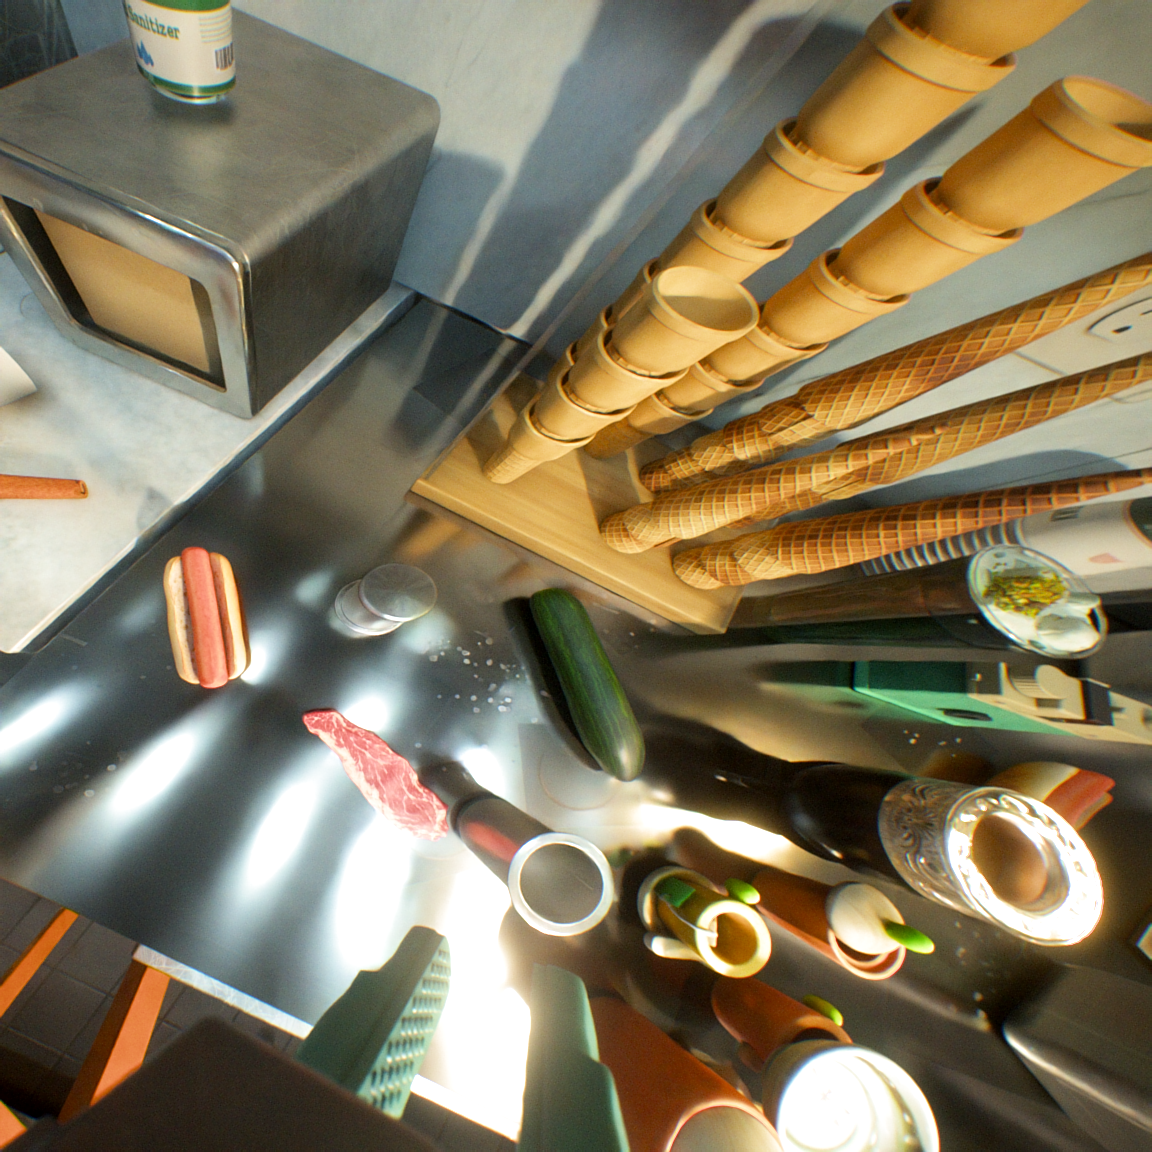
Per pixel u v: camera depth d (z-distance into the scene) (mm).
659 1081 188
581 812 272
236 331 233
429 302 398
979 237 154
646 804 280
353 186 228
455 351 383
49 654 257
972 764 324
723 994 243
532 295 357
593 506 326
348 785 258
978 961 278
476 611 306
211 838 239
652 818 277
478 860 255
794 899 248
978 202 148
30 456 295
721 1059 240
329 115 230
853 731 319
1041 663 366
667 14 209
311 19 264
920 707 320
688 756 294
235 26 244
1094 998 256
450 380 371
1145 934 297
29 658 1077
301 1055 69
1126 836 324
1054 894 194
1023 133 136
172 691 260
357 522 315
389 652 287
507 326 392
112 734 248
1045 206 144
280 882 237
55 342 326
